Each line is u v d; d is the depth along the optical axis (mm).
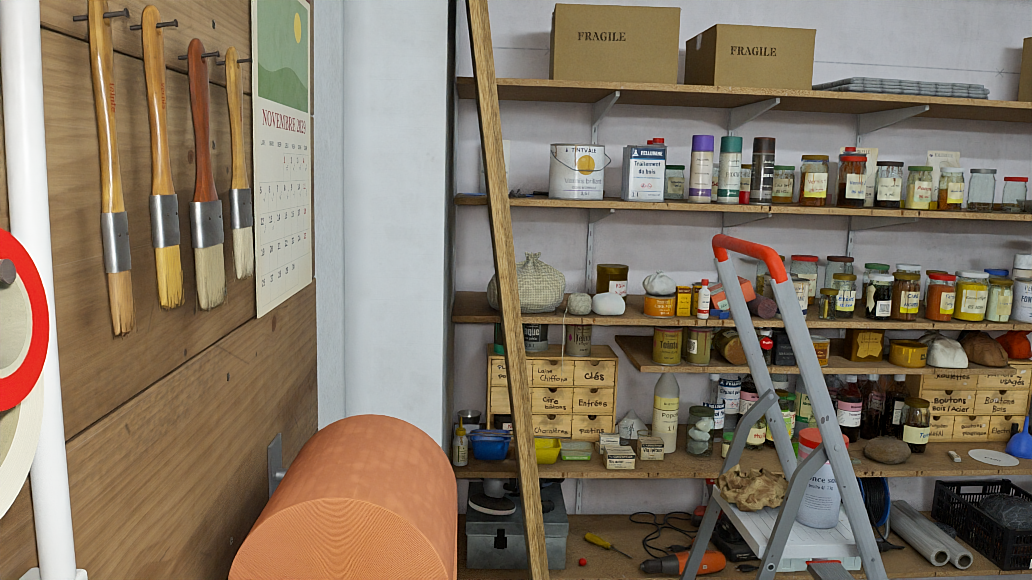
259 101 793
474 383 2611
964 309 2219
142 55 519
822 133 2538
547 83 2030
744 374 2655
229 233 721
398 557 644
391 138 1466
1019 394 2508
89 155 450
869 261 2615
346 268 1500
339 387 1465
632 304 2377
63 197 422
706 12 2458
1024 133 2573
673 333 2183
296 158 967
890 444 2315
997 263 2640
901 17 2491
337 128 1388
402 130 1465
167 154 514
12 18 329
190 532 626
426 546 644
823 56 2499
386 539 641
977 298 2199
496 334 2415
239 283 756
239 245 679
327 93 1286
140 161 522
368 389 1540
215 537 689
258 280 806
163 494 569
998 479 2771
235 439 747
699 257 2583
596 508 2705
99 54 423
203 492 657
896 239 2608
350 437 779
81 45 436
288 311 959
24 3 330
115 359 490
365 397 1542
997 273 2450
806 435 1634
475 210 2521
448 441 2088
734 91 2058
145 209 532
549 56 2456
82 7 435
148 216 538
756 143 2140
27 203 342
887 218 2344
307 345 1074
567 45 2084
